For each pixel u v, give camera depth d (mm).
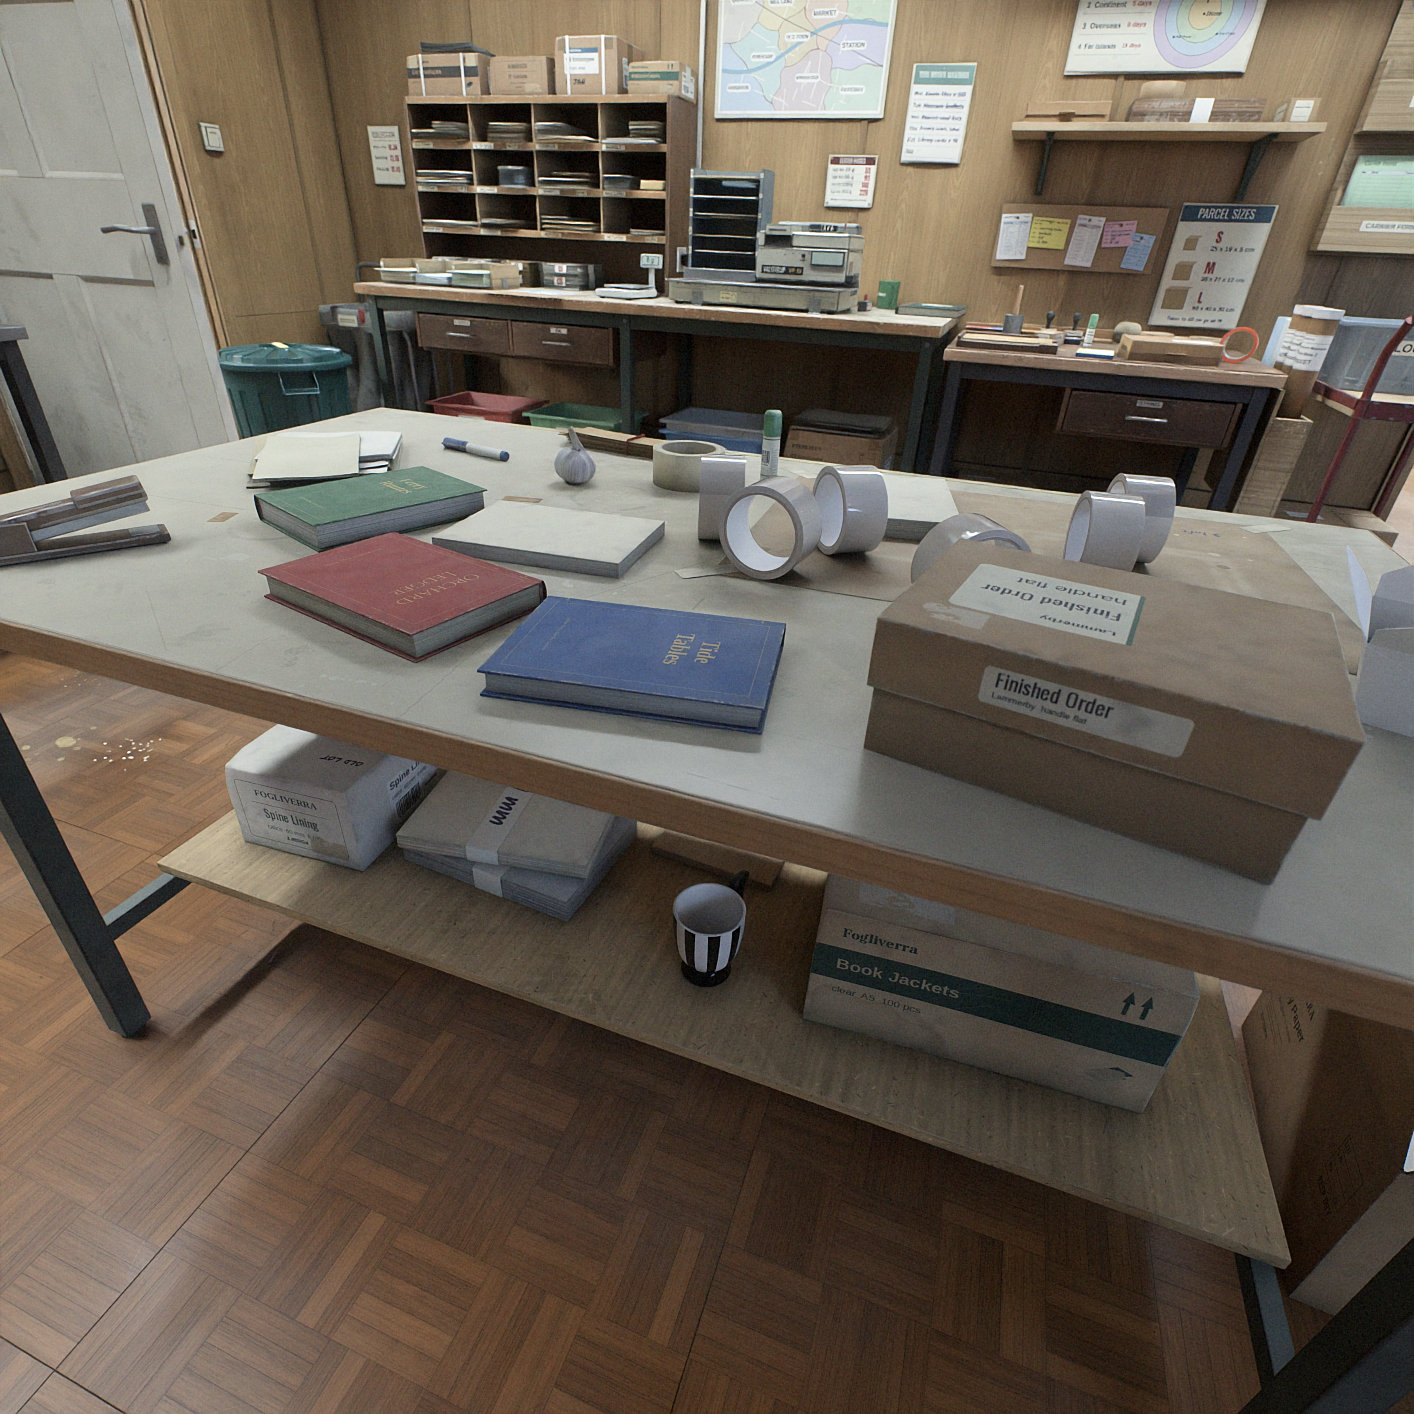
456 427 1358
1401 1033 805
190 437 2392
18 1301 880
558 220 3066
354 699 565
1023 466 3182
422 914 1111
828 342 2615
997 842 457
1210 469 2779
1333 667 446
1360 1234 851
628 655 594
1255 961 401
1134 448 3023
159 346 2266
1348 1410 620
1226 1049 973
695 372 3461
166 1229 949
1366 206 2451
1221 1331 902
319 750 1191
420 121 3150
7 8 1924
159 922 1361
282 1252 933
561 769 507
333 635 652
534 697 573
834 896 902
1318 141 2458
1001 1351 877
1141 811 454
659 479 1076
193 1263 919
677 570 809
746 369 3380
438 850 1155
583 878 1127
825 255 2632
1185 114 2366
